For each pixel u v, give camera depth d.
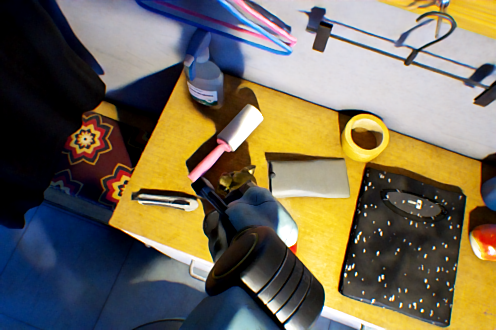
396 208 0.840
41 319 1.542
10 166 0.839
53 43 0.843
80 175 1.313
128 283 1.600
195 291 1.603
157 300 1.585
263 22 0.671
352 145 0.854
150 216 0.830
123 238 1.655
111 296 1.581
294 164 0.853
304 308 0.316
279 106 0.925
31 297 1.565
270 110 0.921
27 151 0.883
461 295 0.810
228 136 0.841
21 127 0.850
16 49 0.767
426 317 0.779
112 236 1.655
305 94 0.917
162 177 0.858
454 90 0.722
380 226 0.830
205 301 0.316
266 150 0.889
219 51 0.879
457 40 0.612
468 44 0.612
